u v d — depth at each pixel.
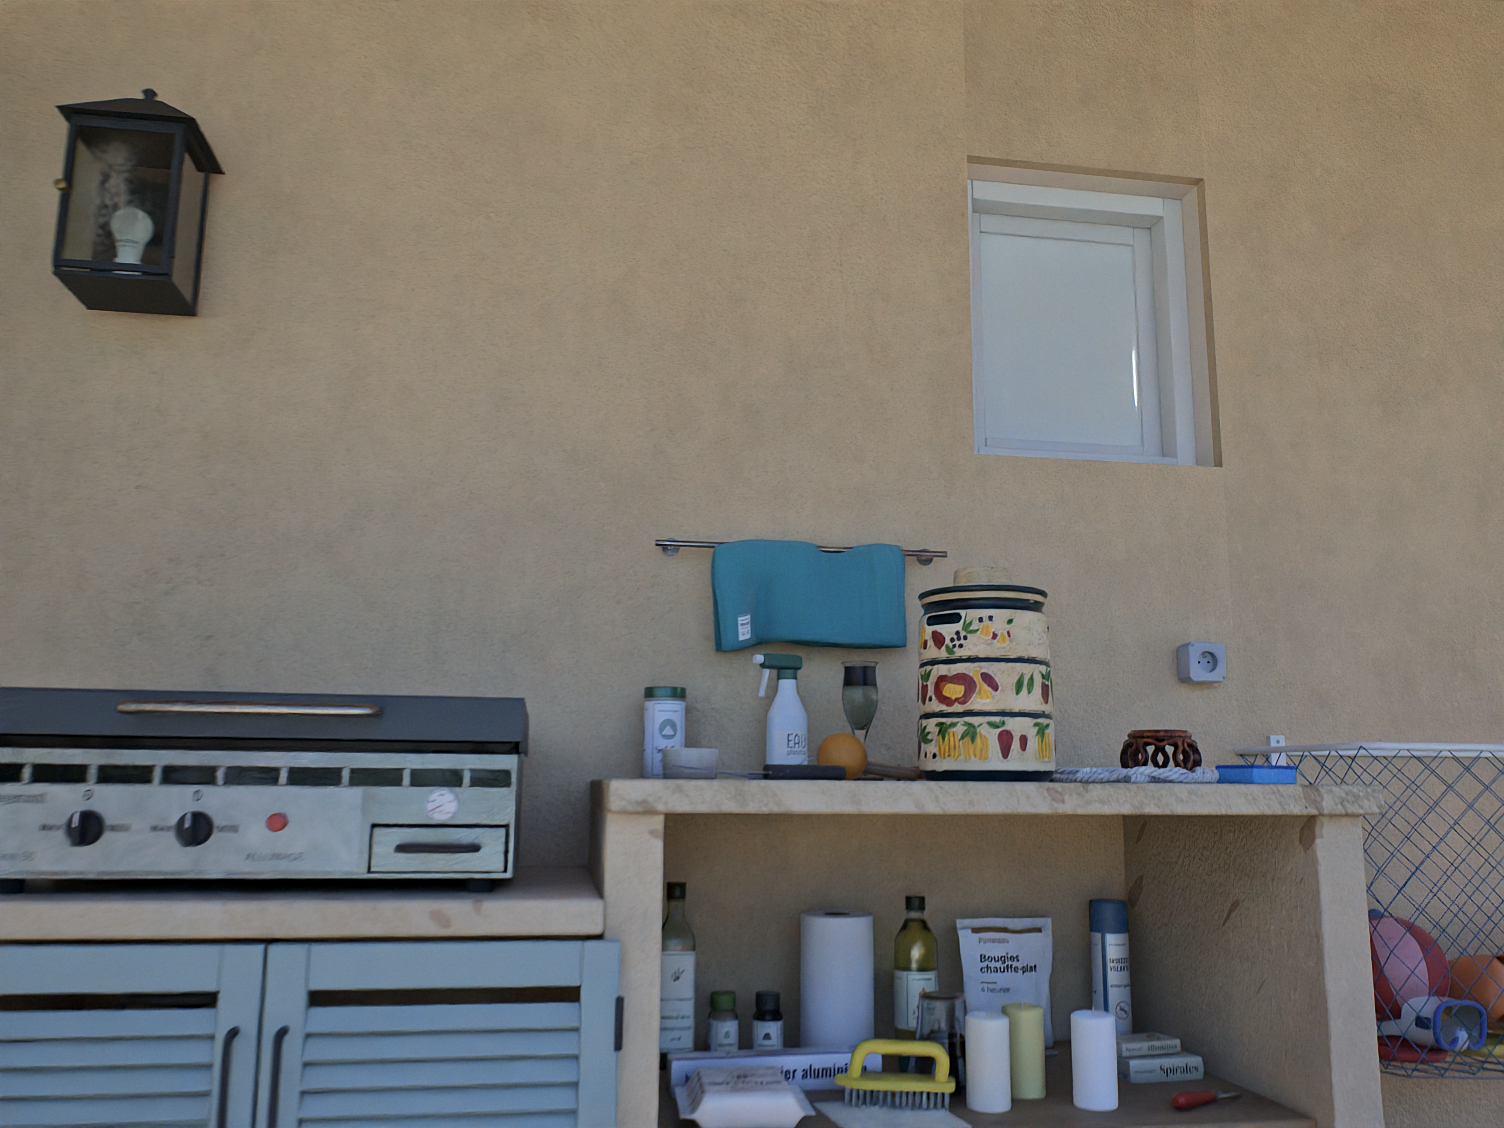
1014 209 2.498
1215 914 1.863
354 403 2.081
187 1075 1.336
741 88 2.309
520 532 2.090
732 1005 1.910
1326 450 2.385
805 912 1.978
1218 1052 1.839
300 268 2.106
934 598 1.706
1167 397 2.478
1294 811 1.595
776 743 1.979
